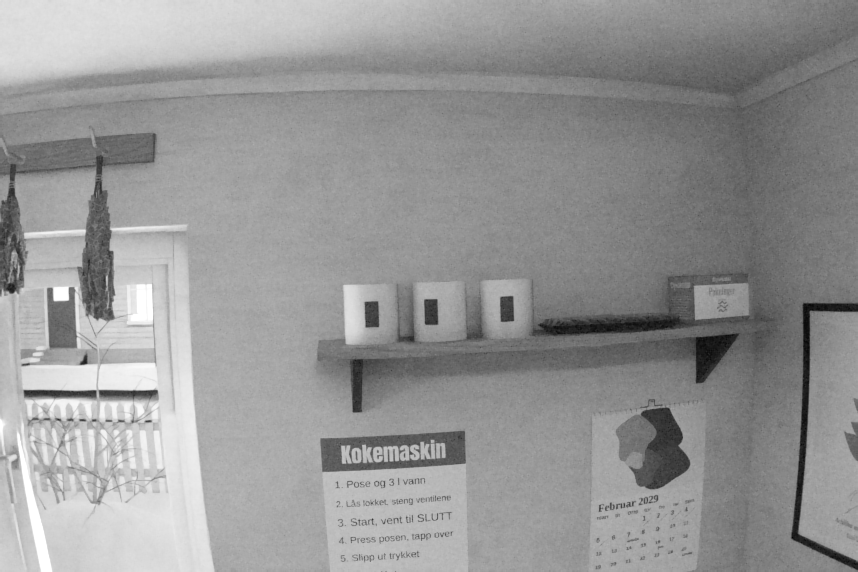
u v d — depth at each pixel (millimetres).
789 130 1286
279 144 1294
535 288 1372
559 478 1370
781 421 1343
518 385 1360
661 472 1408
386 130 1331
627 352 1403
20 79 1086
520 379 1361
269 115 1292
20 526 1287
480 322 1232
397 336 1179
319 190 1305
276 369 1281
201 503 1358
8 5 772
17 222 1134
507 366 1358
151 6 885
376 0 958
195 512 1355
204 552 1354
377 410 1311
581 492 1378
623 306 1404
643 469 1400
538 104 1386
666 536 1408
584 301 1390
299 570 1273
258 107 1289
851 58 1042
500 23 1068
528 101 1383
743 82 1353
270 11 966
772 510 1348
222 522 1250
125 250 1349
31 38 909
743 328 1215
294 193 1297
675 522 1412
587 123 1404
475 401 1345
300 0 936
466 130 1358
